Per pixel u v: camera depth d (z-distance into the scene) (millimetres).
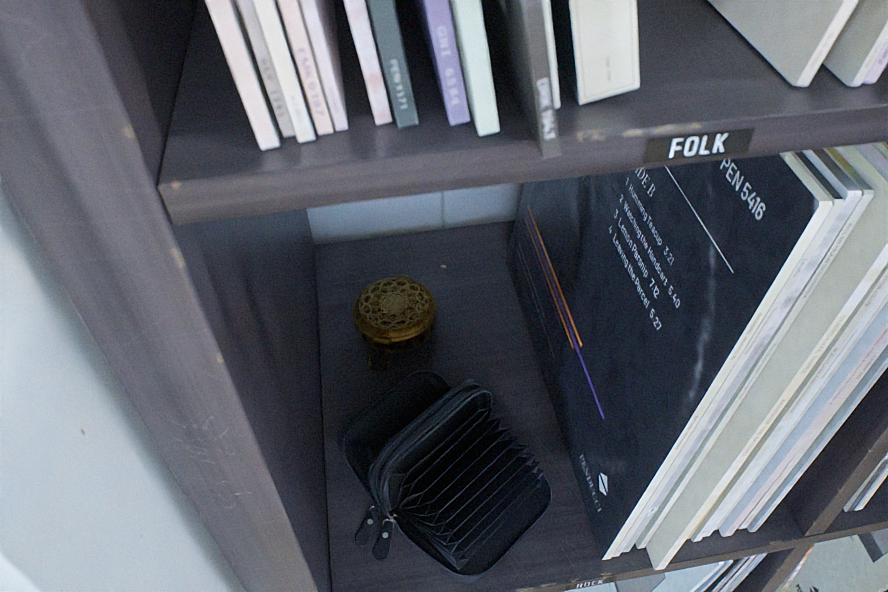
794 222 287
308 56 201
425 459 484
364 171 215
